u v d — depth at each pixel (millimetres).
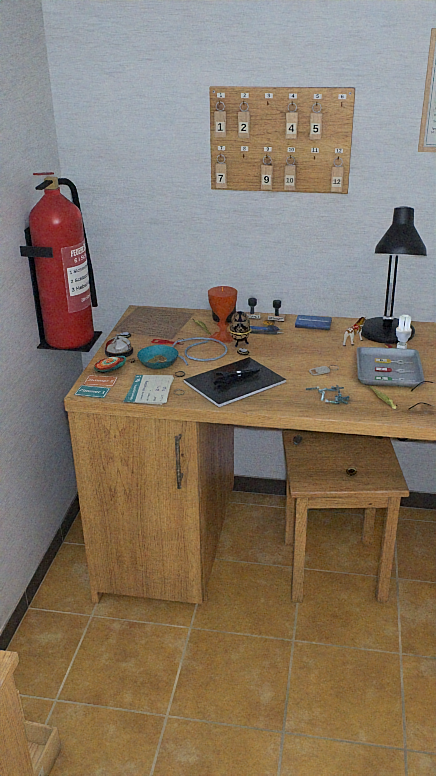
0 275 2043
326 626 2310
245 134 2223
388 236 1973
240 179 2310
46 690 2118
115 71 2233
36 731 1936
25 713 2053
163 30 2156
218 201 2371
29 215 2143
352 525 2723
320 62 2127
